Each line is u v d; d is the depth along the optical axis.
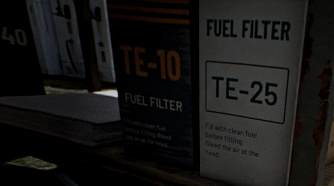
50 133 0.668
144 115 0.549
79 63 3.915
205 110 0.479
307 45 0.337
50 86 3.349
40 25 3.804
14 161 1.207
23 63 0.871
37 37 3.863
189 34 0.465
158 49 0.493
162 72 0.505
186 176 0.527
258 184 0.485
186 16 0.457
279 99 0.423
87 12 1.182
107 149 0.624
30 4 3.719
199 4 0.425
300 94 0.359
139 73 0.521
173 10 0.461
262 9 0.391
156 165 0.564
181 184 0.525
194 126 0.525
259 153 0.465
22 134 0.698
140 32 0.493
